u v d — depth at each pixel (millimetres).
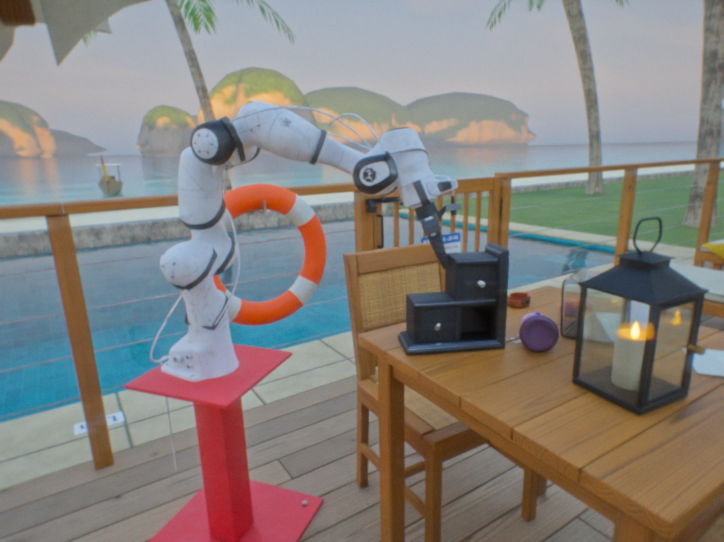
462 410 966
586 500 743
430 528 1321
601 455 715
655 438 751
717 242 3942
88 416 1808
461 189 2656
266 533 1523
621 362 871
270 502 1656
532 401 867
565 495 1674
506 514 1594
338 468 1843
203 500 1674
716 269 3823
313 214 2032
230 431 1413
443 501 1659
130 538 1533
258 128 1114
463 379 955
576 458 707
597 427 783
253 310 1964
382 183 1072
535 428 784
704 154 6935
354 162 1203
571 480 761
